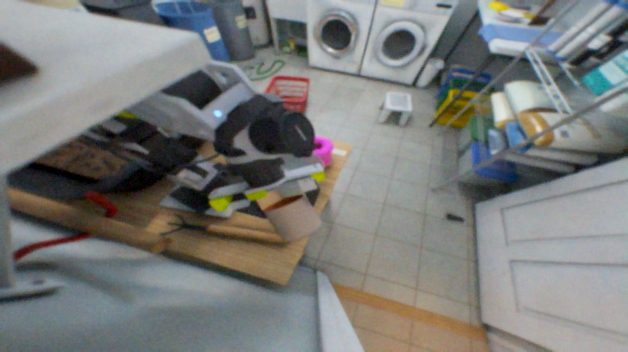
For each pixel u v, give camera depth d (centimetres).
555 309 75.5
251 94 19.3
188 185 45.2
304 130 19.8
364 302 104.2
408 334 97.5
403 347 94.4
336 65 245.0
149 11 156.7
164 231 49.1
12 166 7.2
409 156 172.0
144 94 10.2
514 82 122.3
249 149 19.3
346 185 149.2
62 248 32.3
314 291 57.4
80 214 26.2
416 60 213.7
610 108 68.3
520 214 106.2
